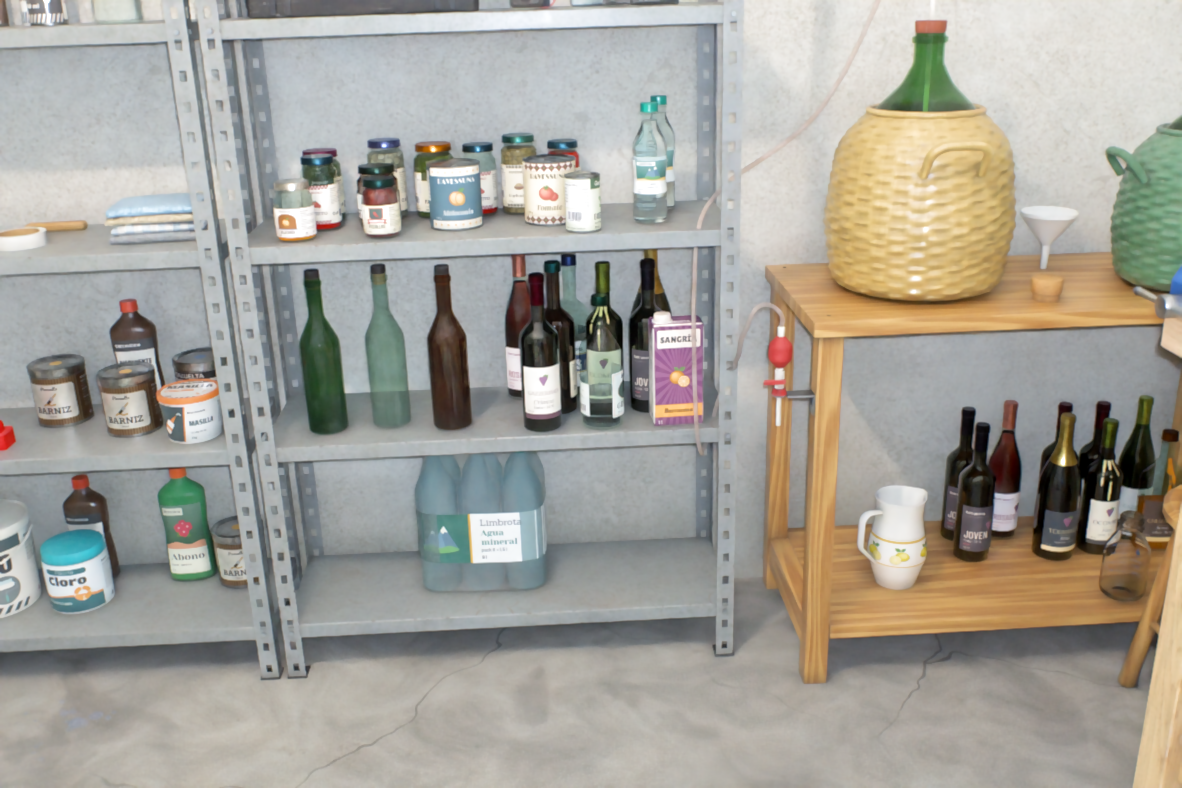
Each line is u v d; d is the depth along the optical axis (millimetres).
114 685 2267
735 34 1894
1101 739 2018
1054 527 2344
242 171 2235
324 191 2070
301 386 2379
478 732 2093
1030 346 2446
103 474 2439
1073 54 2239
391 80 2191
